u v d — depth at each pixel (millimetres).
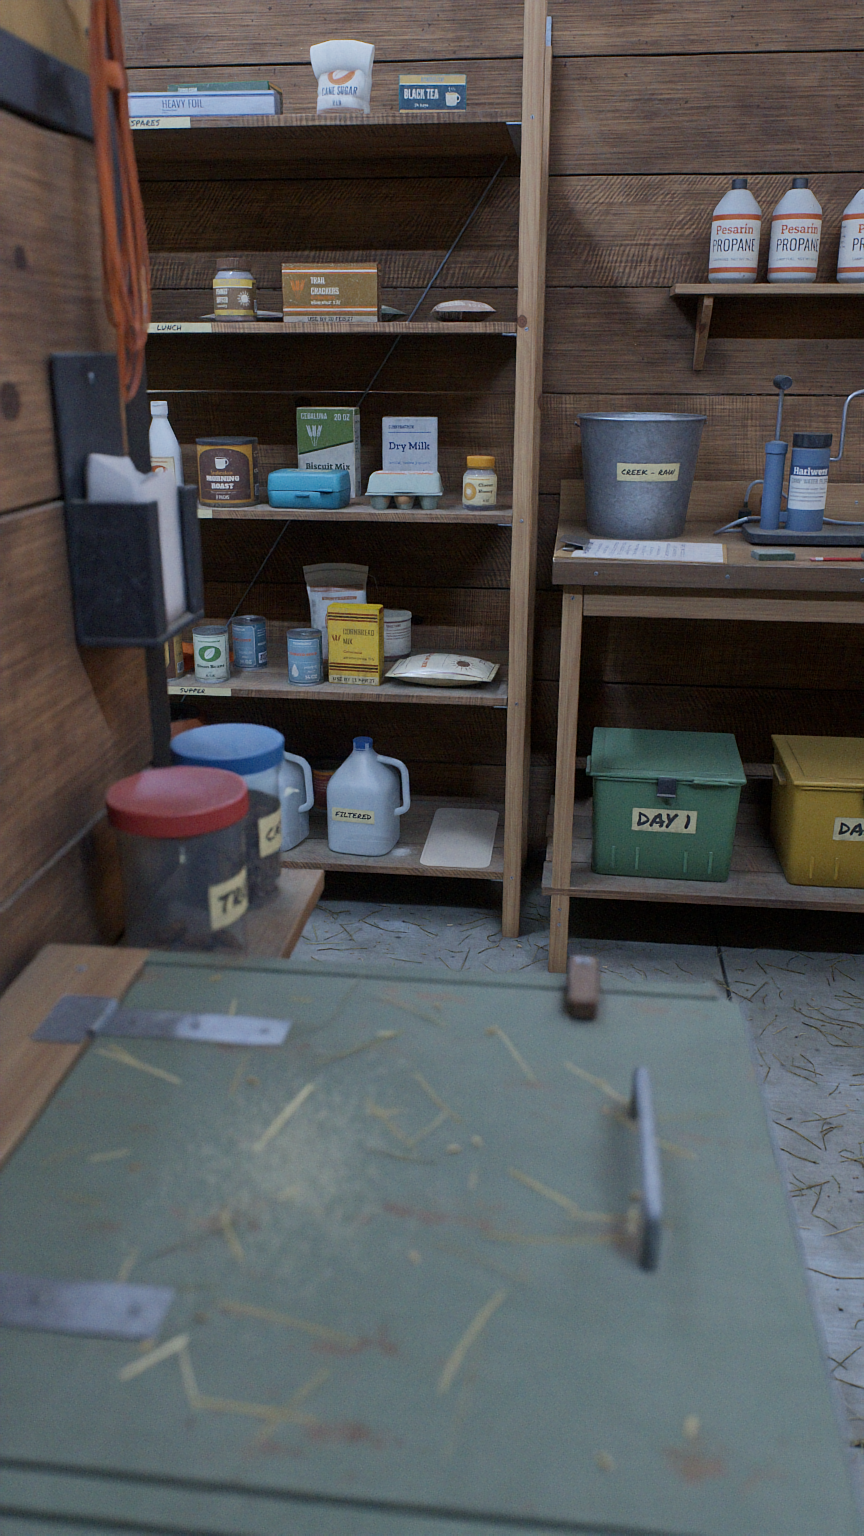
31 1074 789
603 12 2446
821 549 2362
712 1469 512
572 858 2618
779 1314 594
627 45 2460
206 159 2599
